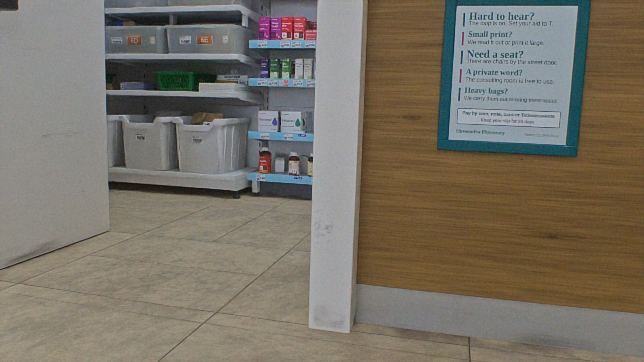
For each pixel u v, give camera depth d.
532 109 1.111
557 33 1.078
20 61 1.598
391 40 1.168
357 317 1.290
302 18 2.781
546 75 1.095
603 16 1.056
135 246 1.895
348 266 1.204
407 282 1.237
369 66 1.188
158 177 2.958
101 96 1.987
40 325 1.210
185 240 1.999
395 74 1.176
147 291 1.455
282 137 2.863
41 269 1.605
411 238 1.220
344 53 1.138
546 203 1.135
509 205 1.155
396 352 1.140
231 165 2.978
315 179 1.194
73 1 1.801
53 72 1.737
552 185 1.127
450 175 1.178
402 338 1.211
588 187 1.109
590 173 1.104
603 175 1.098
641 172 1.079
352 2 1.119
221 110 3.241
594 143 1.094
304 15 3.028
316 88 1.164
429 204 1.198
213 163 2.853
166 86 2.928
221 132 2.817
